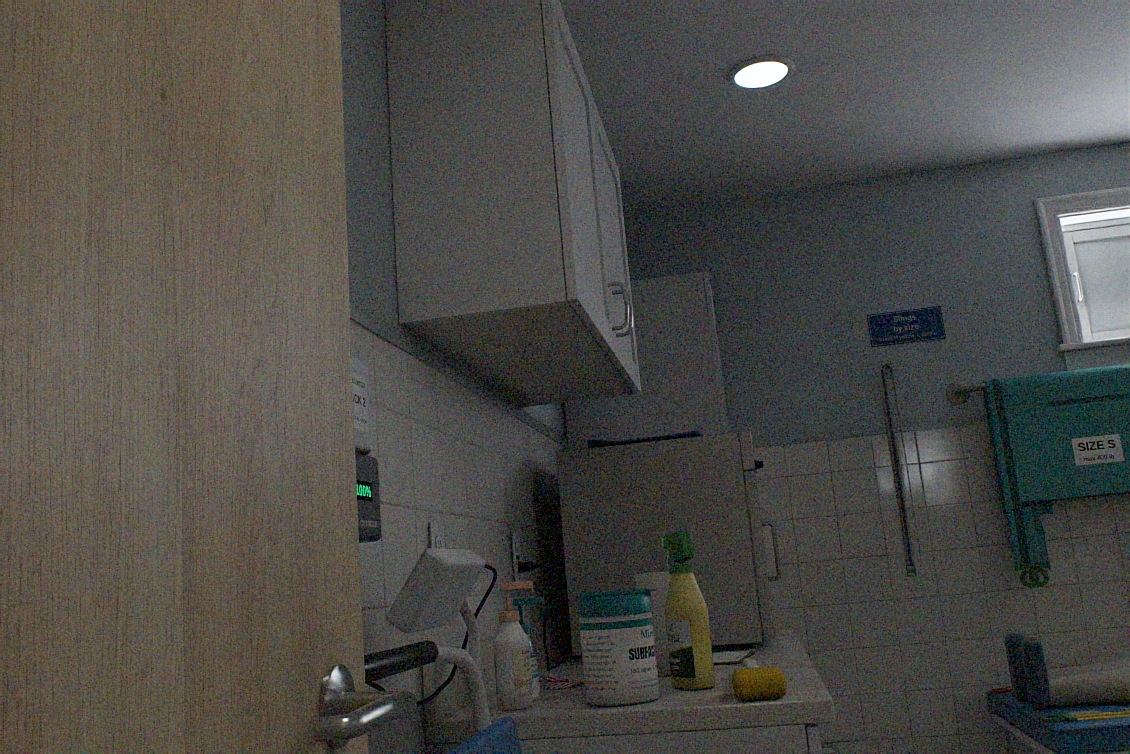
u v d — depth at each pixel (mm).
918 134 3196
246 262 698
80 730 459
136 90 574
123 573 510
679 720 1420
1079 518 3182
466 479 1892
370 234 1547
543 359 1983
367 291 1505
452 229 1639
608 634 1513
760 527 2300
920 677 3190
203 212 642
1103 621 3109
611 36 2464
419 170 1672
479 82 1681
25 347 453
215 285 648
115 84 552
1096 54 2735
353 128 1526
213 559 605
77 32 520
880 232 3500
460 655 1385
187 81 638
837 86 2823
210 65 674
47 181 482
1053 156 3425
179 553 567
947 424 3319
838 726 3213
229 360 656
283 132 791
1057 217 3373
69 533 470
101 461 502
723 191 3564
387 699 689
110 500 506
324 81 900
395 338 1571
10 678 418
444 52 1706
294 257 786
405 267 1643
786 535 3362
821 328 3478
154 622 533
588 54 2542
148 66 591
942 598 3222
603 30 2434
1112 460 3099
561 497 2409
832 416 3414
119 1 565
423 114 1691
